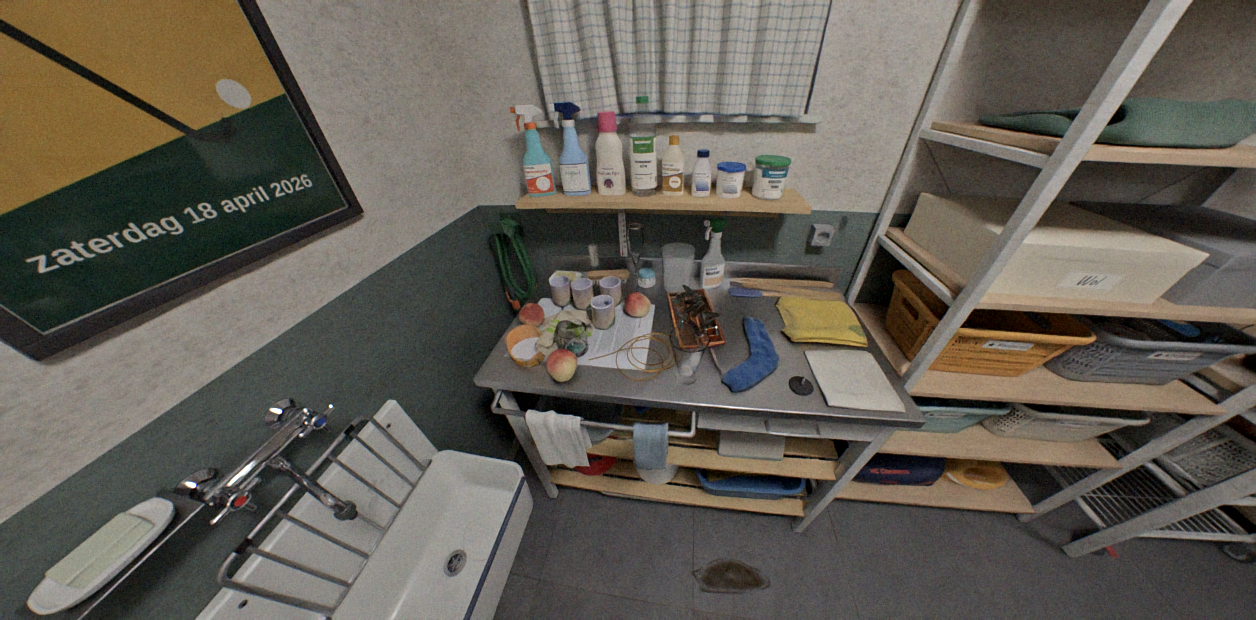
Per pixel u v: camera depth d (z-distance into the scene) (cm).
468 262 113.7
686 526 125.2
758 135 89.0
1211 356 65.9
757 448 97.8
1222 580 93.3
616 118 89.3
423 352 94.2
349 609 66.6
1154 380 74.4
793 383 75.3
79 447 34.4
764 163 81.5
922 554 110.4
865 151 86.3
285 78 52.4
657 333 93.6
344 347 69.6
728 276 117.2
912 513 122.2
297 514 57.8
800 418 70.6
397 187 81.3
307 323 61.5
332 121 63.3
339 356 68.5
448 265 103.4
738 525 124.2
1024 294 63.2
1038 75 68.9
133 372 38.8
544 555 118.3
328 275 65.2
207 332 46.4
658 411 116.6
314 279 62.4
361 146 70.3
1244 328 84.0
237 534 50.2
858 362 79.7
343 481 67.1
